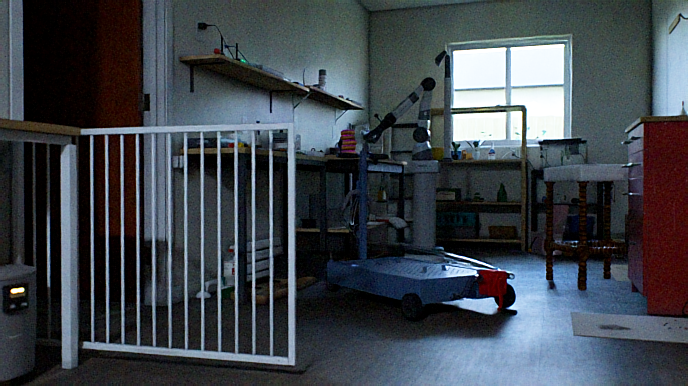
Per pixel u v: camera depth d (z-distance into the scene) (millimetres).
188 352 2108
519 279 4192
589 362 2222
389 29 6770
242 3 4074
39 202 3459
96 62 3333
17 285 1925
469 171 6529
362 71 6615
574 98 6208
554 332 2677
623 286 3896
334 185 5785
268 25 4445
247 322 2880
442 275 3090
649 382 1996
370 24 6834
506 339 2556
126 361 2242
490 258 5404
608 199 4192
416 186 4796
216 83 3765
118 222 3302
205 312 3109
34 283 2025
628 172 3695
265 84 4191
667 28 5129
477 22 6486
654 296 3060
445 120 4783
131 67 3267
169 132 2121
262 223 4363
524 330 2715
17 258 2295
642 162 3105
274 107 4544
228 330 2721
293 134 1997
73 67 3378
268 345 2464
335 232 4534
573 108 6212
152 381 2012
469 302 3368
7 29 2328
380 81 6807
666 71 5167
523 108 5976
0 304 1892
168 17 3275
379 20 6803
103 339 2564
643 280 3075
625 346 2443
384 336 2609
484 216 6488
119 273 3304
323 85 5048
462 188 6553
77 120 3374
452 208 6371
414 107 6697
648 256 3066
